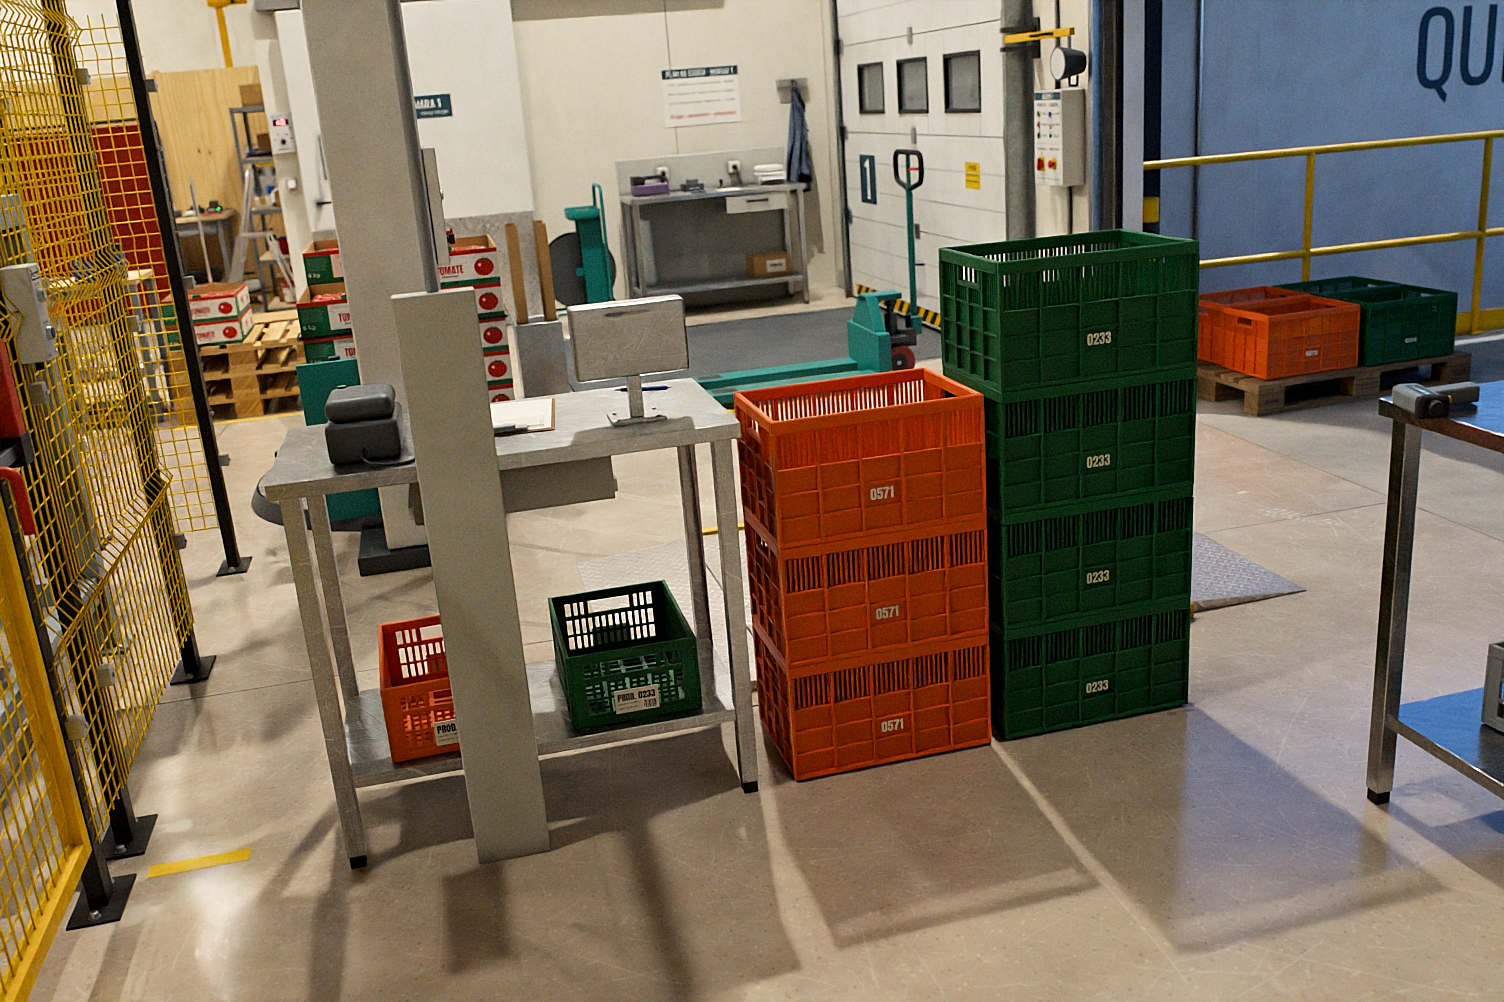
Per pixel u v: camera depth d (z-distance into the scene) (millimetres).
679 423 2816
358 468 2655
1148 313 2987
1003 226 7220
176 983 2521
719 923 2584
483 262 5218
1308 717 3198
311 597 2681
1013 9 6728
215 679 3928
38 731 2601
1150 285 2972
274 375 8069
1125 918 2499
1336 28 7445
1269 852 2668
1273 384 5890
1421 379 6334
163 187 4499
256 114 12491
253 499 5716
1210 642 3654
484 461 2611
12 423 2486
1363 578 4008
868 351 7071
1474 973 2268
